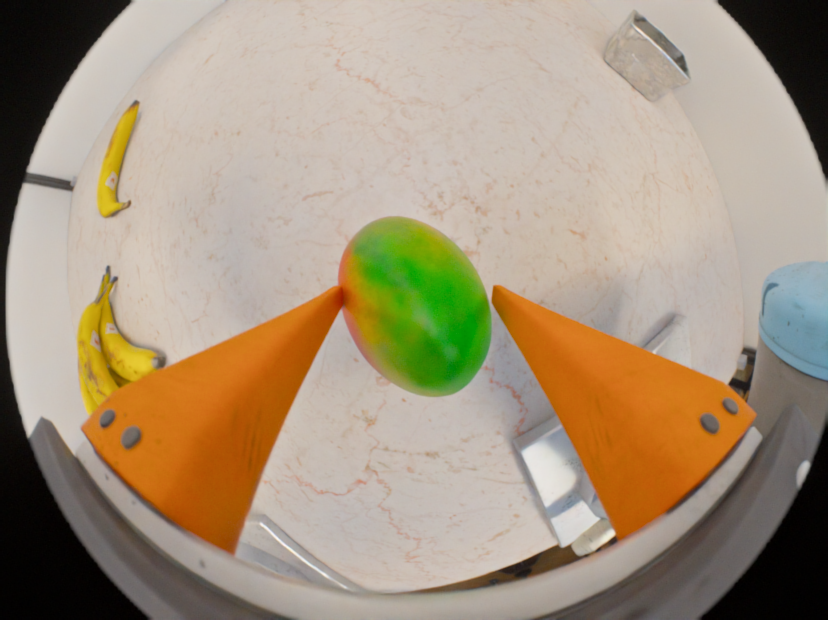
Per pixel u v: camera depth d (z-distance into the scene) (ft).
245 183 0.493
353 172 0.503
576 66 0.485
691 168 0.519
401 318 0.250
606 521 0.397
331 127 0.491
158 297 0.503
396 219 0.339
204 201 0.490
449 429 0.551
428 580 0.611
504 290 0.300
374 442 0.549
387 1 0.446
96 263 0.468
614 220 0.526
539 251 0.527
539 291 0.533
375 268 0.280
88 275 0.466
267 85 0.468
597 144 0.510
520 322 0.239
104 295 0.422
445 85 0.489
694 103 0.406
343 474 0.555
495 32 0.472
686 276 0.547
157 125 0.443
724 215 0.538
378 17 0.456
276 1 0.409
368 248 0.306
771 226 0.279
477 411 0.550
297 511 0.565
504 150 0.507
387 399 0.541
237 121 0.474
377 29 0.462
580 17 0.455
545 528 0.599
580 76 0.489
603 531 0.378
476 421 0.552
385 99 0.489
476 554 0.599
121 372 0.394
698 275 0.549
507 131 0.504
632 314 0.546
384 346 0.266
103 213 0.386
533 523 0.593
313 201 0.504
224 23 0.398
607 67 0.484
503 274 0.528
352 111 0.489
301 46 0.457
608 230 0.528
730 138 0.323
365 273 0.288
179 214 0.488
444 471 0.561
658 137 0.509
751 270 0.480
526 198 0.517
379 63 0.477
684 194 0.526
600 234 0.528
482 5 0.456
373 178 0.505
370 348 0.286
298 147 0.492
